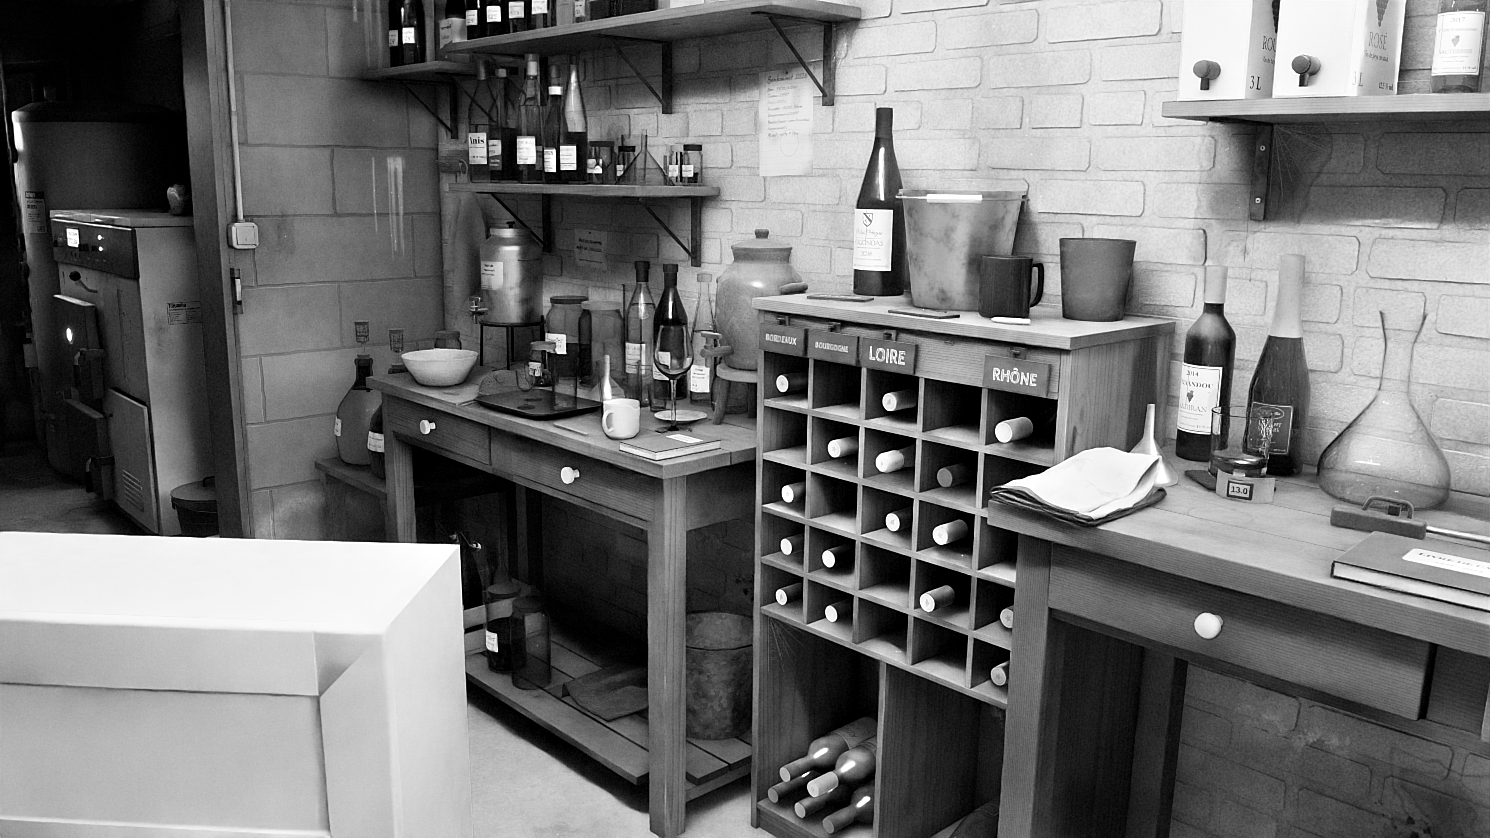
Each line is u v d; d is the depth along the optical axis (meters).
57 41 5.554
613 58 2.913
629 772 2.388
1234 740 1.934
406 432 2.935
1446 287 1.608
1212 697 1.949
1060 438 1.729
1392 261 1.653
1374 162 1.656
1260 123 1.717
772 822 2.356
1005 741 1.622
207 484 3.792
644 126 2.860
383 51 3.443
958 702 2.237
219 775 1.481
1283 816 1.886
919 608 1.997
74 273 4.066
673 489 2.194
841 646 2.478
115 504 4.386
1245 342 1.830
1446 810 1.693
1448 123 1.578
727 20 2.354
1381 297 1.672
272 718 1.462
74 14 5.585
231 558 1.685
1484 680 1.166
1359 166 1.670
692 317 2.822
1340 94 1.483
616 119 2.937
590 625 3.173
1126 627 1.446
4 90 5.015
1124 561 1.436
